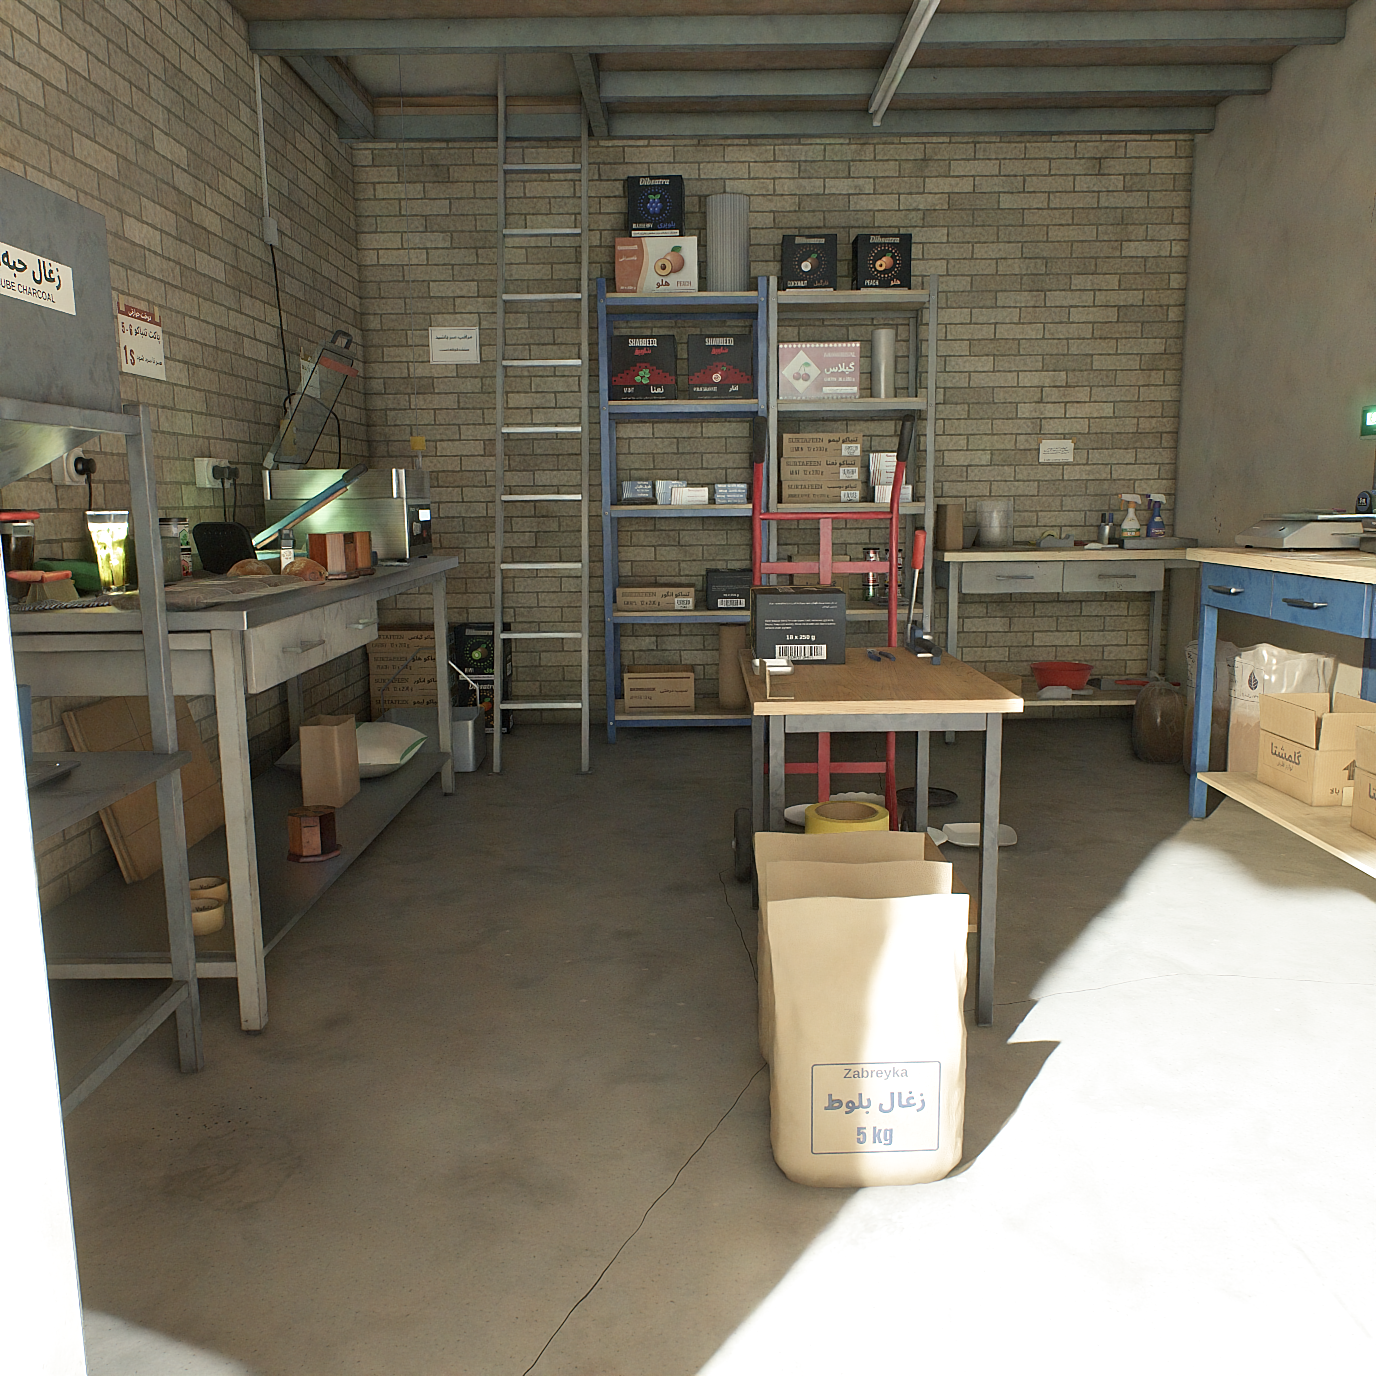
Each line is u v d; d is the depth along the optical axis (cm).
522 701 443.3
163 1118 196.2
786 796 400.7
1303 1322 145.2
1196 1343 141.9
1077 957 259.6
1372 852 281.0
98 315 185.3
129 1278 155.9
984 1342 142.4
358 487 355.1
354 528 357.0
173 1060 216.5
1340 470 383.5
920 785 286.5
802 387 475.7
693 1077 208.0
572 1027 228.1
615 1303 150.0
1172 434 511.7
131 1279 155.7
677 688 492.7
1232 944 266.1
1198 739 360.9
